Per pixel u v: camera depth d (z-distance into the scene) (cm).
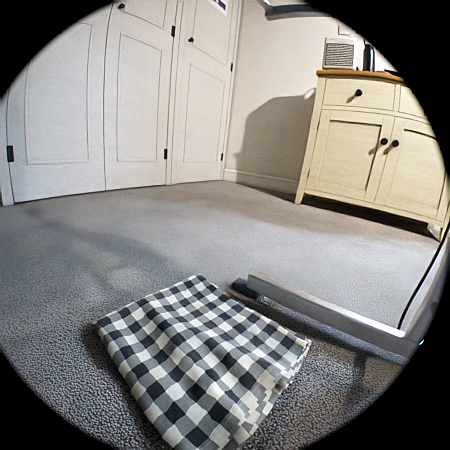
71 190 101.8
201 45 138.3
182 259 54.8
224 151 197.8
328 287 48.4
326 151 117.8
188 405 21.1
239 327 34.0
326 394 24.2
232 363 26.8
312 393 24.5
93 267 47.1
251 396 23.5
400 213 100.9
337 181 117.9
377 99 95.1
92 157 105.6
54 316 32.2
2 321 28.4
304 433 19.5
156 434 18.9
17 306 32.4
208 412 20.5
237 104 182.1
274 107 164.0
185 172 164.5
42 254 49.3
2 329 27.0
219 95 169.9
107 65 95.9
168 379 23.9
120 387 23.4
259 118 173.5
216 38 147.0
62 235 60.5
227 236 72.4
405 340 26.7
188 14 120.6
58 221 70.2
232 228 80.4
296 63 145.4
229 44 159.6
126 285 42.5
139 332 30.7
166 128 138.0
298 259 61.0
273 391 24.6
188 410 20.6
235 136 190.5
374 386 24.4
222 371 26.1
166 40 116.2
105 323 30.3
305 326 36.2
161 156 141.6
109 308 35.9
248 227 83.3
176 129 144.5
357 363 28.7
